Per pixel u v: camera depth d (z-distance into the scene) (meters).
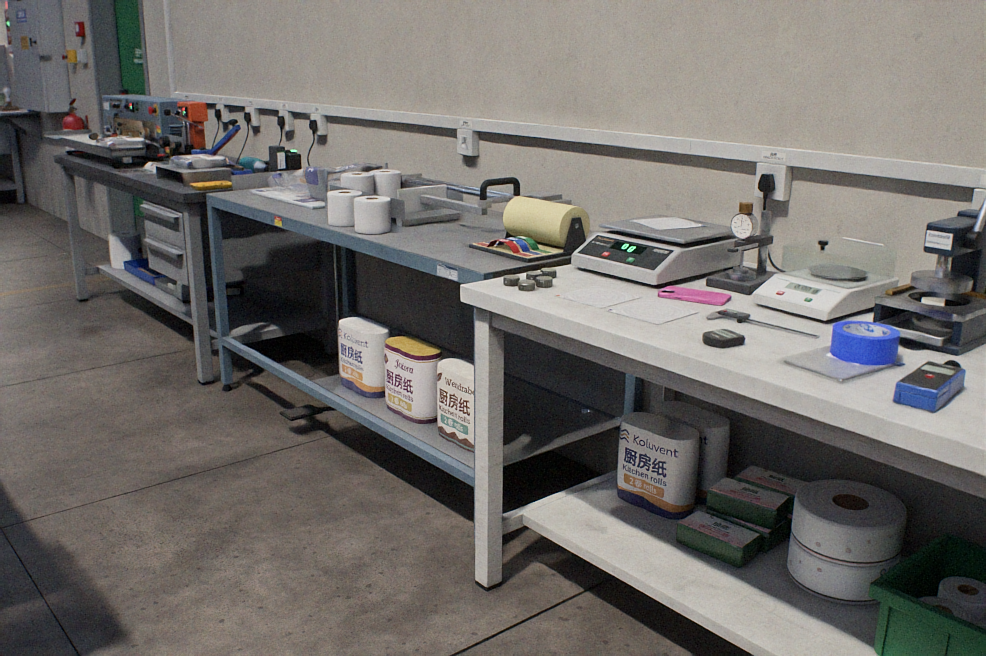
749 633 1.915
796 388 1.532
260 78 4.428
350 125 3.876
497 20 3.056
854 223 2.207
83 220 7.132
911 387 1.443
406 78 3.509
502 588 2.402
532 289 2.139
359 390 3.081
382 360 3.026
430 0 3.311
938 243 1.752
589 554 2.238
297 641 2.178
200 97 4.946
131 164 4.363
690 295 2.068
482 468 2.302
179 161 3.871
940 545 1.949
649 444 2.382
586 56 2.779
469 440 2.643
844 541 1.976
